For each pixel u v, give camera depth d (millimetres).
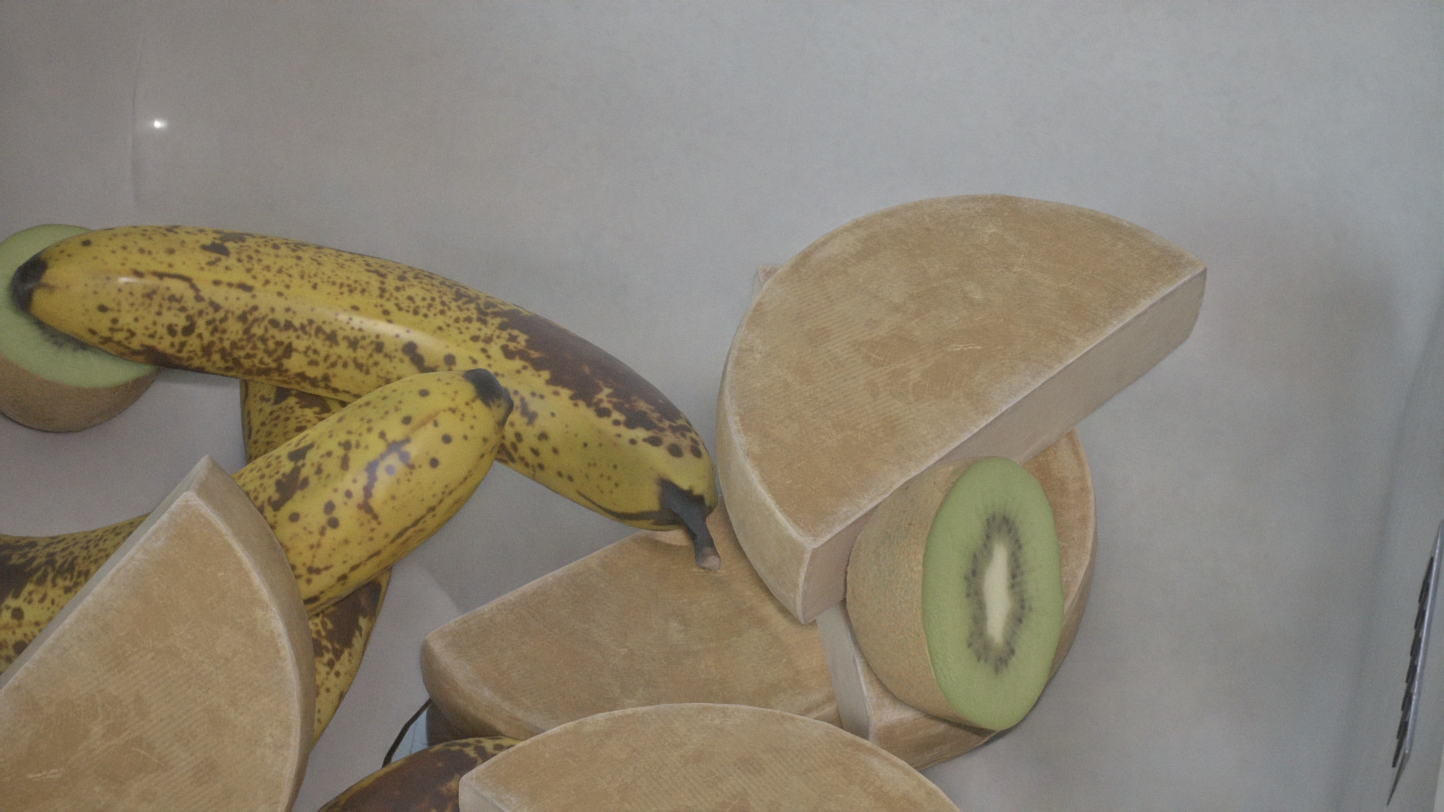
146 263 705
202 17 832
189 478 635
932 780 710
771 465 664
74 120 834
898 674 637
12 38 811
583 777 644
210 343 714
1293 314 783
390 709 723
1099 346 697
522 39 807
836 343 689
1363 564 715
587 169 824
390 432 660
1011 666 648
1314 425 775
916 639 627
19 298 704
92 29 828
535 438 719
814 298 698
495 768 648
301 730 636
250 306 713
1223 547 758
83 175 834
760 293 699
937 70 775
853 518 655
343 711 722
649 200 823
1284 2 731
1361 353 766
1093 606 745
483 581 749
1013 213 723
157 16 832
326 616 701
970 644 636
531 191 829
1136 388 792
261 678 631
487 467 670
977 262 710
